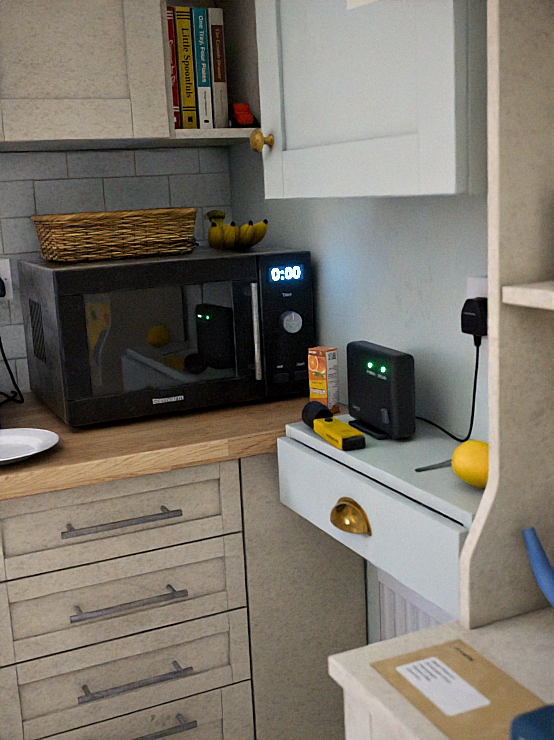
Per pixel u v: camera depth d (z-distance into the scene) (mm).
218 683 1656
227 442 1543
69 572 1504
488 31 916
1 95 1585
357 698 916
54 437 1526
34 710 1524
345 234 1669
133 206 2032
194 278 1663
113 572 1536
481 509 1004
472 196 1320
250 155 2006
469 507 1103
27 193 1931
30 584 1479
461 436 1410
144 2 1655
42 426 1684
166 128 1708
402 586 1443
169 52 1719
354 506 1299
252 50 1876
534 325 981
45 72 1610
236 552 1629
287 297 1749
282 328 1743
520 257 958
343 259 1687
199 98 1827
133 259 1725
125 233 1720
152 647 1589
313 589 1711
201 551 1600
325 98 1252
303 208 1807
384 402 1401
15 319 1962
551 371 1001
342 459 1363
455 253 1374
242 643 1664
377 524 1254
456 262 1374
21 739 1514
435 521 1121
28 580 1476
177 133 1749
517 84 922
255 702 1696
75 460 1455
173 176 2059
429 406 1490
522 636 991
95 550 1517
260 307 1732
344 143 1206
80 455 1481
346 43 1184
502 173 932
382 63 1114
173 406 1685
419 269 1466
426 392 1492
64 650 1522
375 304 1604
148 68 1677
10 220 1926
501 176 932
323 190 1274
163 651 1608
